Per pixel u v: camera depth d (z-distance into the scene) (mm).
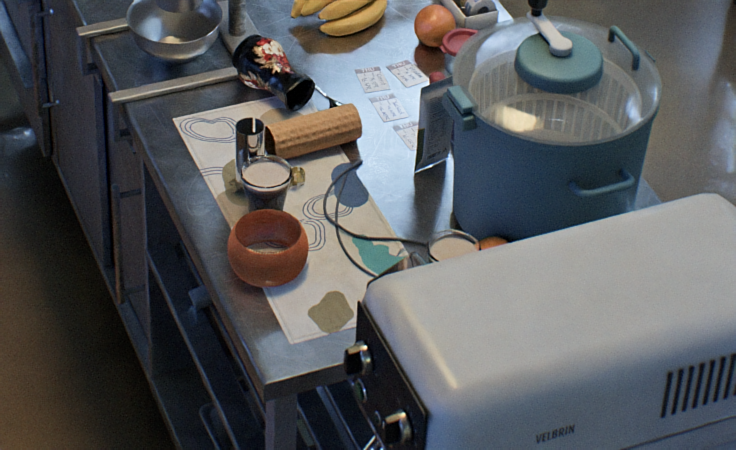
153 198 3565
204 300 3466
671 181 4706
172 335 3787
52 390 4061
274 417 2958
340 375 2917
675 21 5284
